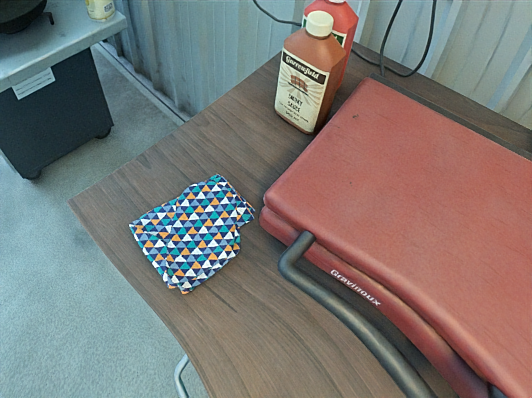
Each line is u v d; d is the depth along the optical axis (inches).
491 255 8.95
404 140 14.02
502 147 12.35
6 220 41.83
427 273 8.80
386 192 12.02
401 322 9.33
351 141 14.46
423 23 25.77
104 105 54.30
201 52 51.39
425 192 11.56
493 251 9.04
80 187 50.05
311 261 12.37
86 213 15.30
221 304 11.41
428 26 25.49
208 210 15.67
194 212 15.56
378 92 16.66
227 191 16.67
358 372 9.25
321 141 14.66
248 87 23.80
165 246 13.75
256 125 20.93
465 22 22.80
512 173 11.17
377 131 14.70
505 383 7.17
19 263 36.27
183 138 20.09
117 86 71.36
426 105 16.57
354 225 11.05
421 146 13.56
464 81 24.21
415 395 7.05
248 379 9.13
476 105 20.53
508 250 9.02
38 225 42.36
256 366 9.38
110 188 16.85
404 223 10.62
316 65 17.26
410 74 23.22
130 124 62.71
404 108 15.57
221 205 15.92
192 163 18.56
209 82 54.81
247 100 22.76
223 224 14.96
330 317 10.60
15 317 31.15
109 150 57.27
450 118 15.52
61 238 41.16
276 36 39.50
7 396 27.06
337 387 9.00
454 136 13.57
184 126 20.89
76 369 27.96
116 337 30.08
